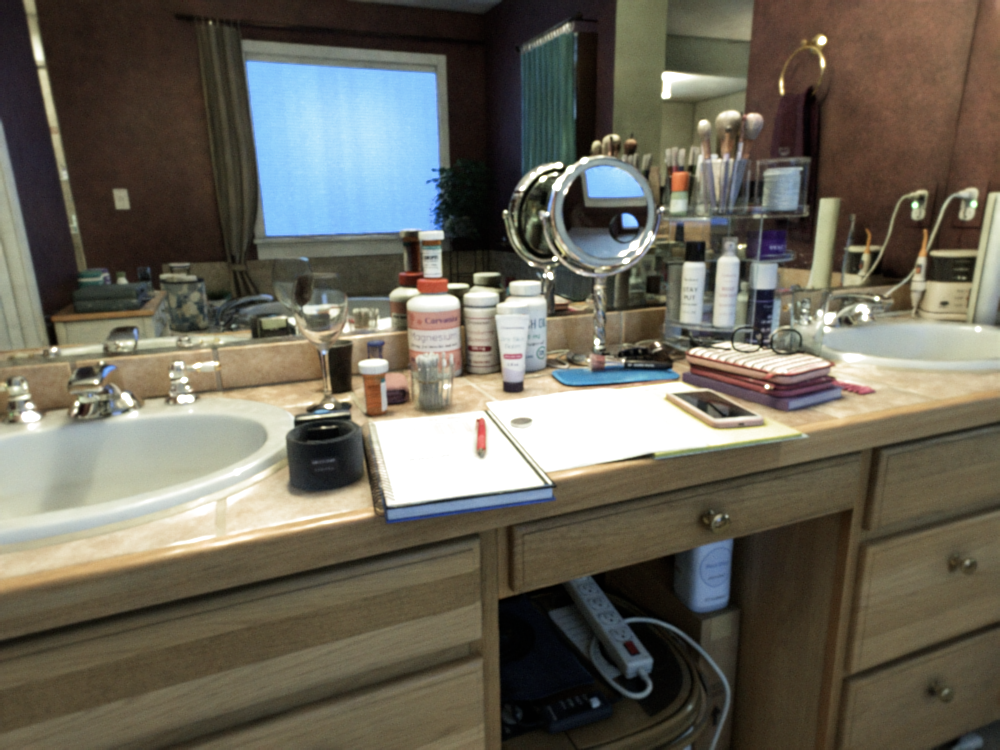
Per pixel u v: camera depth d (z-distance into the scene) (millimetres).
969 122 1650
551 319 1346
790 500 913
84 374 874
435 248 1138
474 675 772
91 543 618
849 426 899
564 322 1360
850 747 1107
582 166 1191
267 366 1149
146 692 626
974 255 1558
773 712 1214
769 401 975
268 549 622
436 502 643
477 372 1202
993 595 1167
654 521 826
